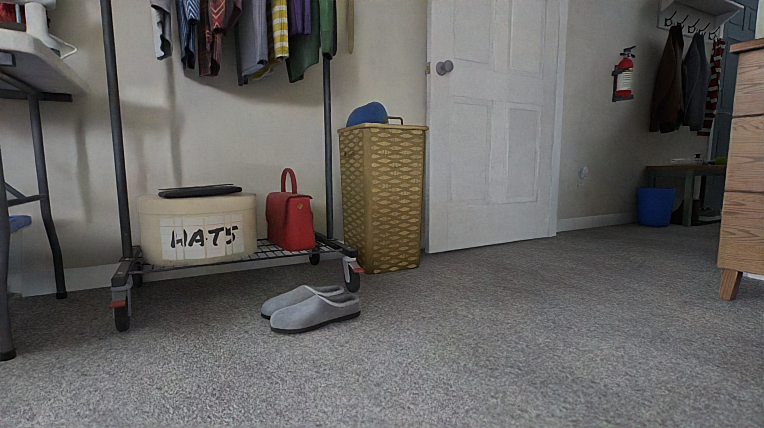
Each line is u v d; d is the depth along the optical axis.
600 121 2.739
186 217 1.142
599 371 0.838
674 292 1.358
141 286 1.441
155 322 1.116
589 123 2.685
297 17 1.188
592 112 2.687
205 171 1.584
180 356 0.914
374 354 0.919
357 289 1.340
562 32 2.294
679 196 3.353
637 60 2.864
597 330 1.047
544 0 2.166
